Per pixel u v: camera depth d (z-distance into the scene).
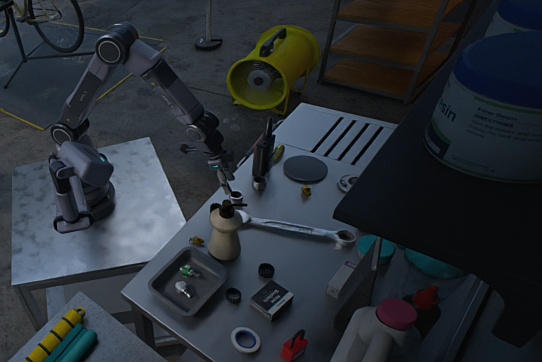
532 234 0.347
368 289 0.664
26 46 4.349
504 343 0.492
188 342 0.850
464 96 0.379
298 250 0.932
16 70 3.751
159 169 1.489
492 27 0.447
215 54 3.209
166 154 2.519
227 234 0.910
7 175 2.802
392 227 0.386
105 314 0.946
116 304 1.604
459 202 0.386
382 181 0.425
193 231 1.048
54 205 1.501
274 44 2.396
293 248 0.939
